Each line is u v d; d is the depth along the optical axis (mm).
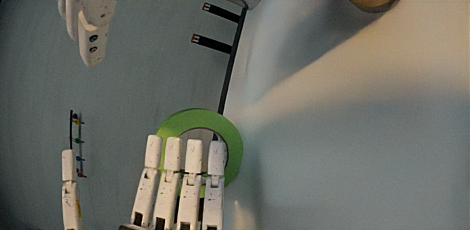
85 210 422
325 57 118
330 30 113
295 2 158
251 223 170
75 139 373
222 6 659
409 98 58
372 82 81
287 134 148
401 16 56
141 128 572
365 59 85
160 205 96
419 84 51
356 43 91
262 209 158
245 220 182
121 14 436
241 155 213
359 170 81
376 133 76
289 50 161
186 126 171
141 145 578
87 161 443
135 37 496
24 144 212
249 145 204
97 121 463
